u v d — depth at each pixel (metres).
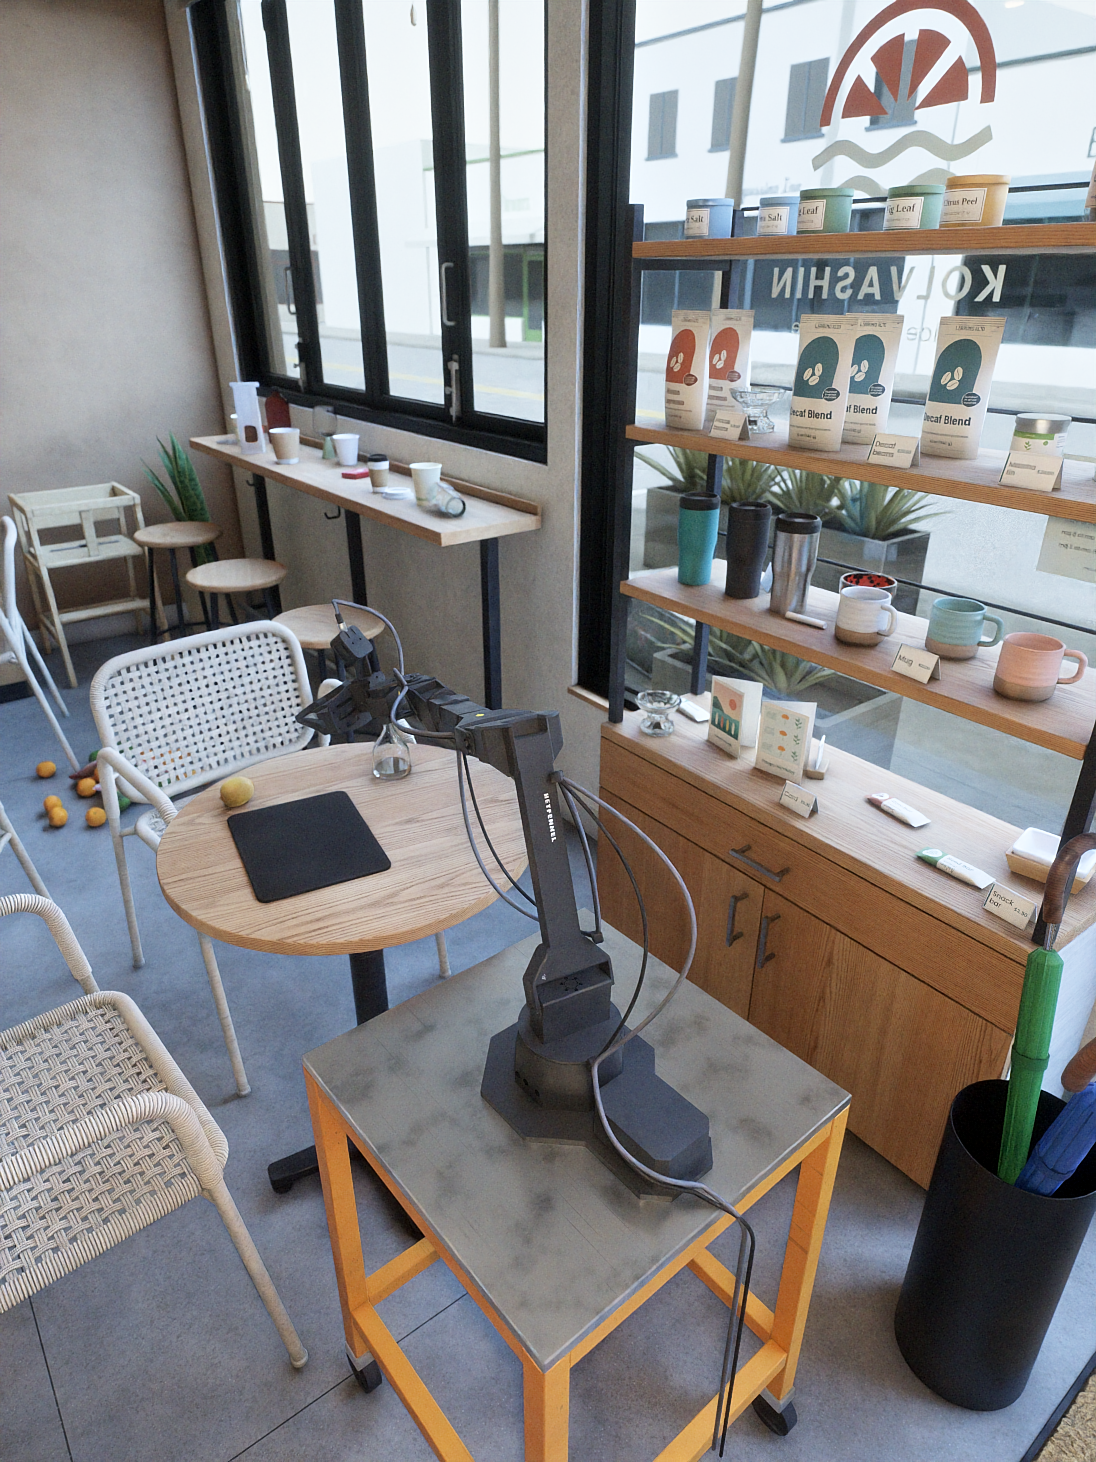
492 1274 0.888
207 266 4.074
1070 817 1.281
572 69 2.072
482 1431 1.375
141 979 2.263
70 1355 1.472
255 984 2.247
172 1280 1.582
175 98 3.833
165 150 3.877
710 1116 1.056
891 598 1.656
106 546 3.982
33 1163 1.023
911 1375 1.444
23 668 2.985
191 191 3.987
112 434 4.135
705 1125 0.979
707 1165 0.987
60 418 3.991
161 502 4.363
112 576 4.348
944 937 1.477
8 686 3.734
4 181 3.593
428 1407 1.217
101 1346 1.485
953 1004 1.498
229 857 1.415
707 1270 1.385
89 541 3.799
